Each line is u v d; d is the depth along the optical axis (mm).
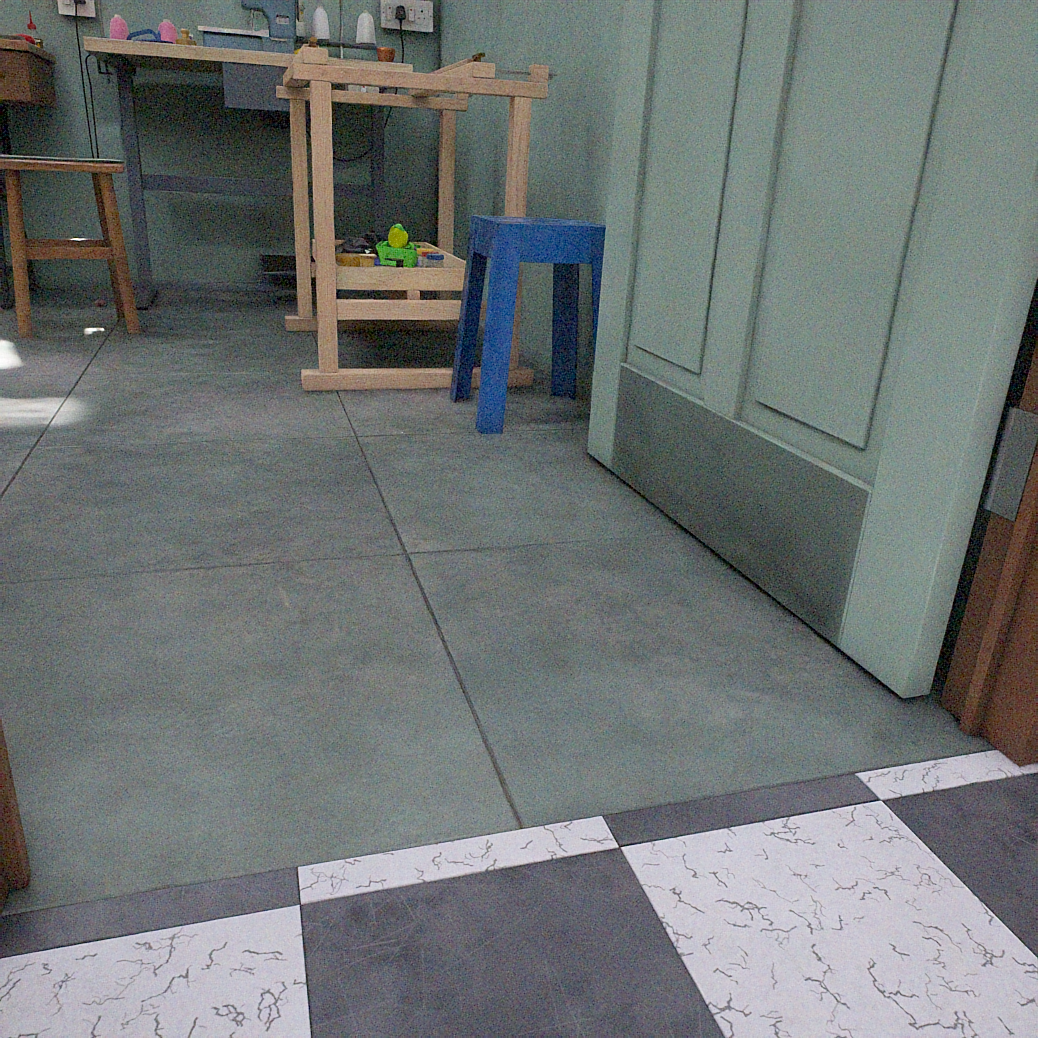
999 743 856
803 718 895
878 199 911
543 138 2244
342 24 3069
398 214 3452
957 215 810
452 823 727
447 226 2695
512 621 1053
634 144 1397
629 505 1437
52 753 784
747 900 666
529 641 1011
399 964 597
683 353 1311
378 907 642
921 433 871
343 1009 564
